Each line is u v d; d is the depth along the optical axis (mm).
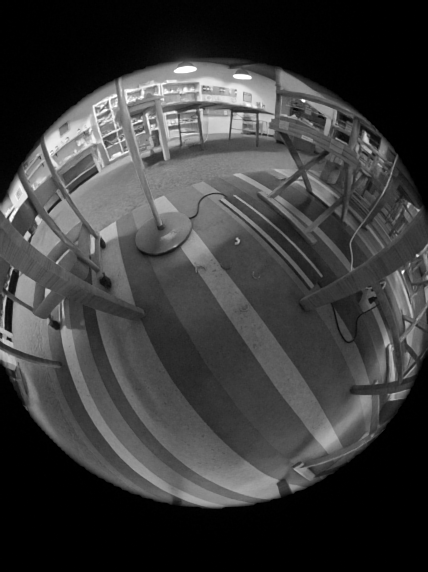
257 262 490
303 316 399
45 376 230
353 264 483
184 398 308
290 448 178
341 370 294
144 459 158
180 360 360
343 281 229
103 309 268
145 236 532
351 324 364
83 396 259
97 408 249
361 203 895
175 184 777
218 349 372
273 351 361
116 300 294
